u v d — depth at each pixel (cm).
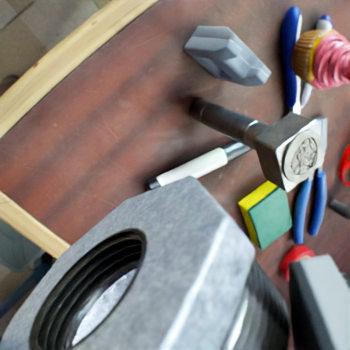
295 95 35.4
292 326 5.8
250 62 26.6
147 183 32.5
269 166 22.0
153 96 30.0
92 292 7.9
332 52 28.7
